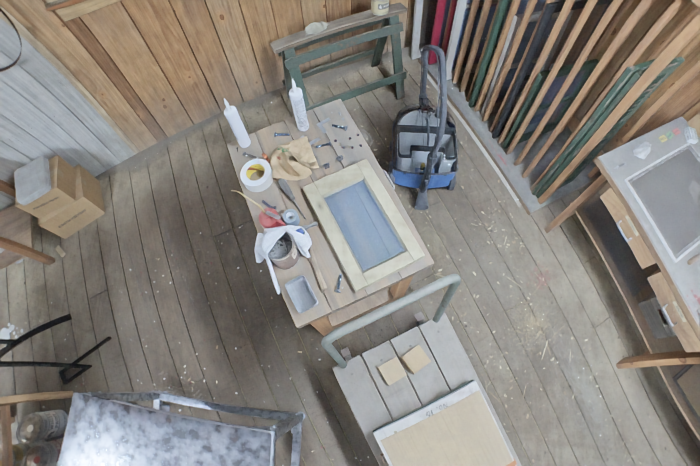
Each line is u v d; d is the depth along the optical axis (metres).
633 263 1.931
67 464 1.101
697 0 0.903
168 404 1.914
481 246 2.260
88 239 2.266
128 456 1.123
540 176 2.181
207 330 2.074
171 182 2.411
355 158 1.492
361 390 1.667
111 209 2.345
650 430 1.834
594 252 2.251
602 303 2.130
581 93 1.544
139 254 2.231
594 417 1.884
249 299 2.142
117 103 2.023
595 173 2.313
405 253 1.328
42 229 2.293
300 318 1.275
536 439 1.857
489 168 2.453
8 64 1.485
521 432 1.876
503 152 2.446
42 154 1.994
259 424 1.899
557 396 1.941
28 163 1.881
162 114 2.326
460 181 2.414
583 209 2.049
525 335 2.072
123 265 2.203
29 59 1.507
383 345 1.739
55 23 1.435
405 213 1.411
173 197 2.371
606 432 1.847
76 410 1.171
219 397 1.943
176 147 2.514
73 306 2.096
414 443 1.485
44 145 1.950
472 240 2.274
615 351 2.020
